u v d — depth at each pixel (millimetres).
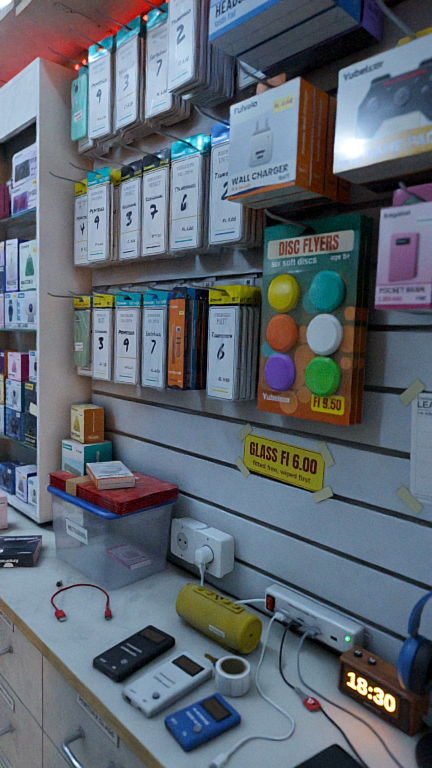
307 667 873
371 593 856
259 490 1030
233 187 826
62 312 1410
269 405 933
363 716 765
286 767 670
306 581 954
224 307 977
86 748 857
